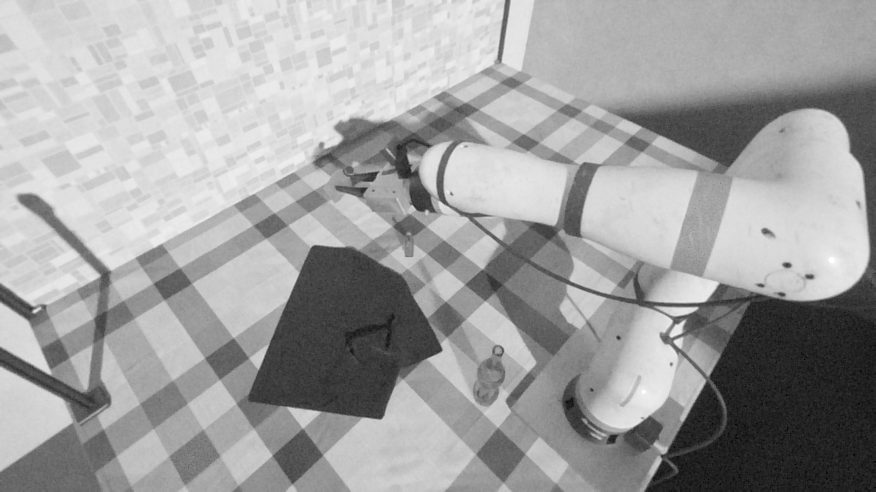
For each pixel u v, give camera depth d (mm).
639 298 812
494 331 1053
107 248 1107
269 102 1214
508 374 982
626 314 811
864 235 407
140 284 1121
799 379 1827
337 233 1251
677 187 472
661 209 471
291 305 1087
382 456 864
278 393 940
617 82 2260
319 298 1102
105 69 892
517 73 1880
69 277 1077
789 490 1551
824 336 1964
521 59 2590
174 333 1031
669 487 1549
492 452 873
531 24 2434
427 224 1282
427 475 843
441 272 1167
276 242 1224
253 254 1194
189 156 1130
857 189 442
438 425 906
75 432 1628
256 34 1080
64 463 1558
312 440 881
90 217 1034
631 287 856
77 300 1085
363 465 853
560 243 1244
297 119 1317
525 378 977
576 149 1535
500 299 1114
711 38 1852
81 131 922
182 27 952
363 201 1340
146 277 1136
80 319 1051
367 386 953
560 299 1118
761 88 1822
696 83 1991
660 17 1948
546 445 884
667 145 1562
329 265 1171
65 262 1050
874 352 1917
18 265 978
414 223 1283
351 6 1235
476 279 1154
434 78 1686
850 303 2037
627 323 792
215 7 978
